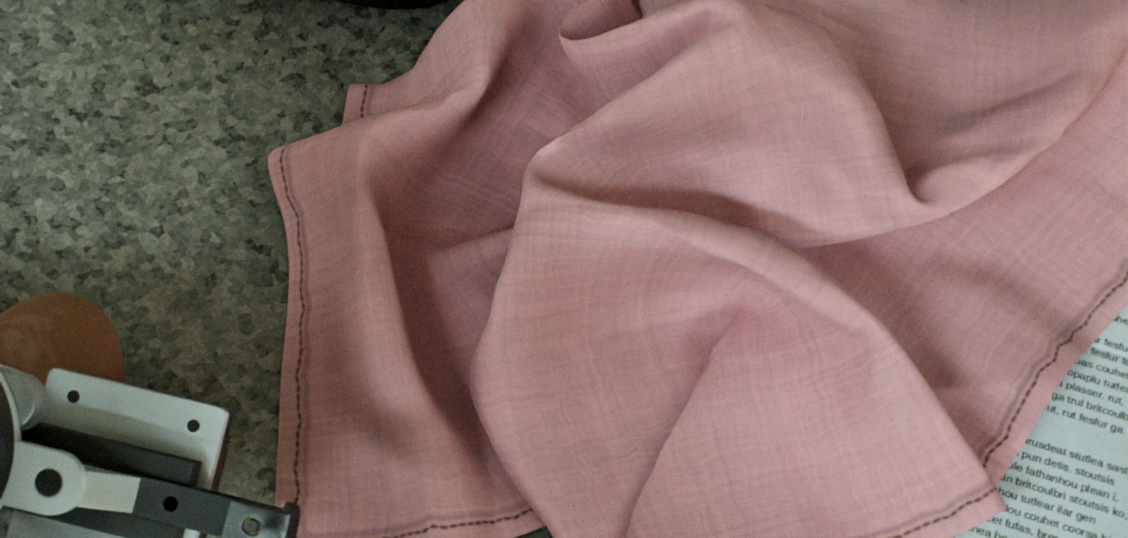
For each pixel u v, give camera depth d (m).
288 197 0.538
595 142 0.521
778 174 0.541
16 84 0.569
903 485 0.502
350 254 0.510
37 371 0.471
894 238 0.561
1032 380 0.526
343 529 0.500
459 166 0.558
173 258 0.542
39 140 0.559
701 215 0.511
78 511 0.413
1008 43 0.602
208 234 0.547
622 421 0.515
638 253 0.510
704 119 0.526
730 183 0.544
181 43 0.582
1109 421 0.536
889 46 0.599
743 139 0.536
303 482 0.507
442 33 0.553
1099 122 0.583
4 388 0.397
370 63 0.583
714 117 0.527
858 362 0.507
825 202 0.537
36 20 0.582
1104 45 0.577
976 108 0.584
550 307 0.506
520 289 0.499
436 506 0.488
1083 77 0.570
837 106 0.526
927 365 0.537
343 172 0.515
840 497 0.509
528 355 0.504
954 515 0.495
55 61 0.574
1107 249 0.565
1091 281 0.558
